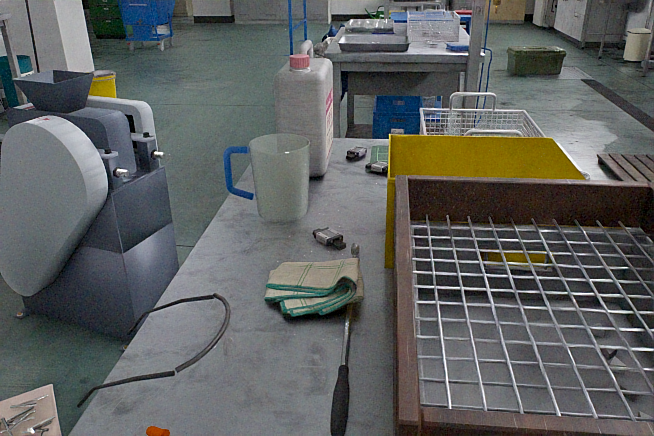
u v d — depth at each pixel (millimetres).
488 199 726
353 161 1310
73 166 1683
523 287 764
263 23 10724
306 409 607
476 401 597
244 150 1016
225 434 577
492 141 980
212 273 865
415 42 2931
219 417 598
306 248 933
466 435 354
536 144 975
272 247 938
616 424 350
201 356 624
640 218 715
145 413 605
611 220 720
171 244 2130
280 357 685
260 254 917
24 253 1958
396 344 426
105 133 1811
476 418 356
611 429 347
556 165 987
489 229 711
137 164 1999
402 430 357
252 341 714
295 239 963
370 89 3377
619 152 3883
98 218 1867
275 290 799
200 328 739
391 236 846
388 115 3410
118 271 1937
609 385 617
